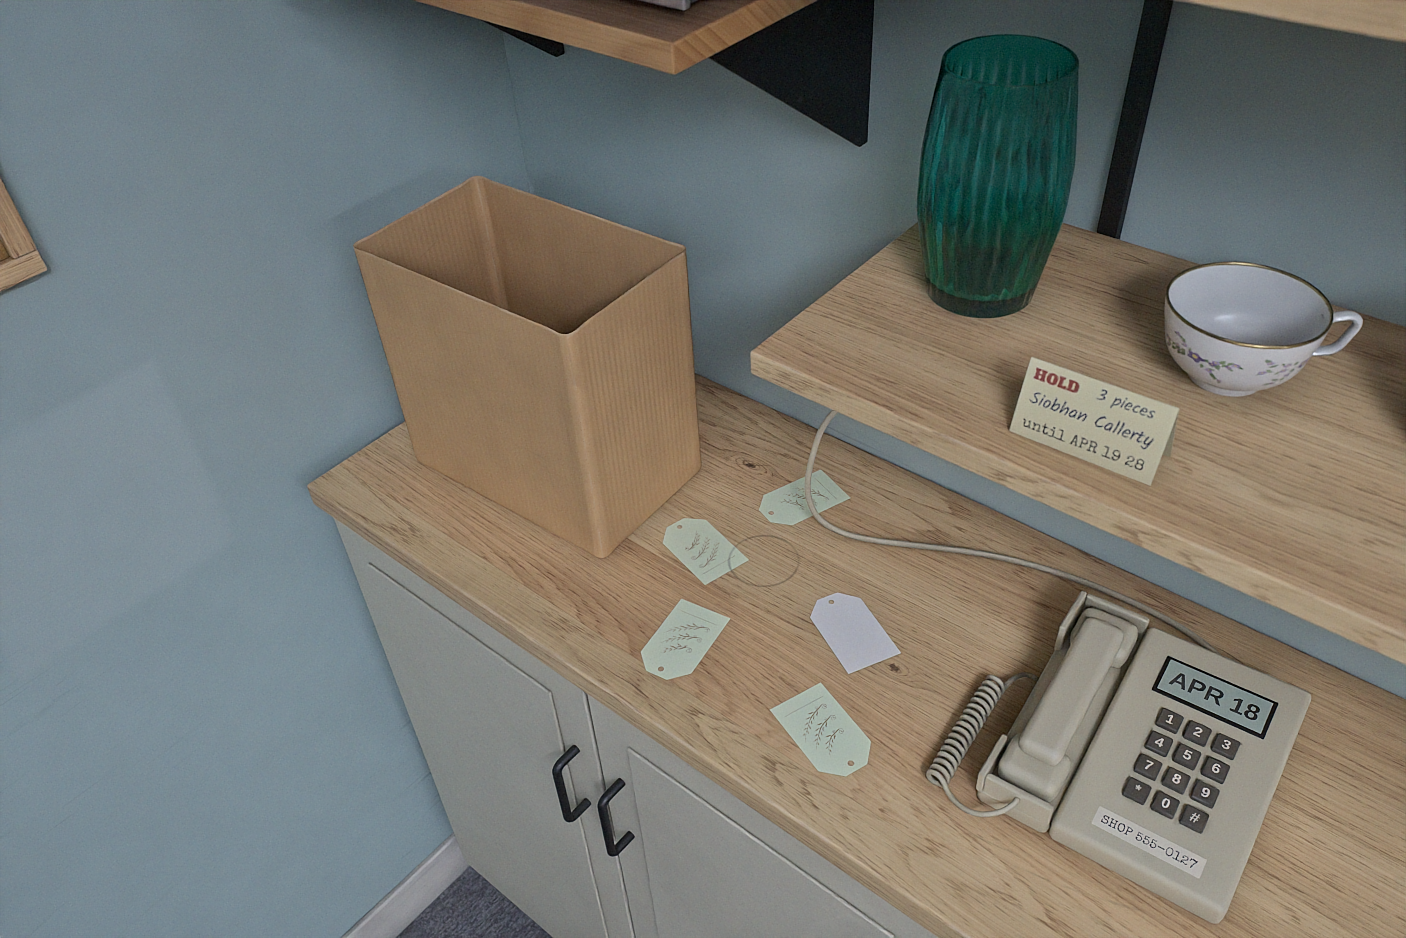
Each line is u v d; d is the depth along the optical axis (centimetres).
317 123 109.4
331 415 125.4
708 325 127.0
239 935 148.8
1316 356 73.7
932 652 99.8
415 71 115.7
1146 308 78.9
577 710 108.5
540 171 131.6
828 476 118.0
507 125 128.3
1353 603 58.1
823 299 82.0
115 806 124.0
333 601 137.4
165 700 123.4
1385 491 64.1
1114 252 84.6
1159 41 76.4
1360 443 67.2
